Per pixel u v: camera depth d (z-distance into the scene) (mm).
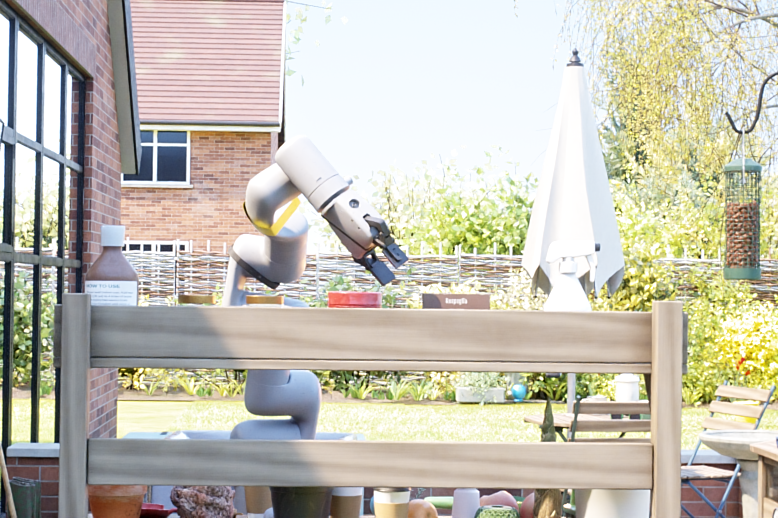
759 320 20341
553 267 8001
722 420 7755
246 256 3296
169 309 2931
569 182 8015
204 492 3041
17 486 7580
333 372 21072
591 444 2921
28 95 13075
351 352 2942
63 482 2874
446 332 2949
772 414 18874
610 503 3004
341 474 2904
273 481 2899
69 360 2877
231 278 3304
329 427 16262
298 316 2939
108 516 2993
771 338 20296
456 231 25004
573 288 3021
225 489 3060
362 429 16055
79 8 10990
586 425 6658
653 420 2934
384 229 2969
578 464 2919
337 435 6361
